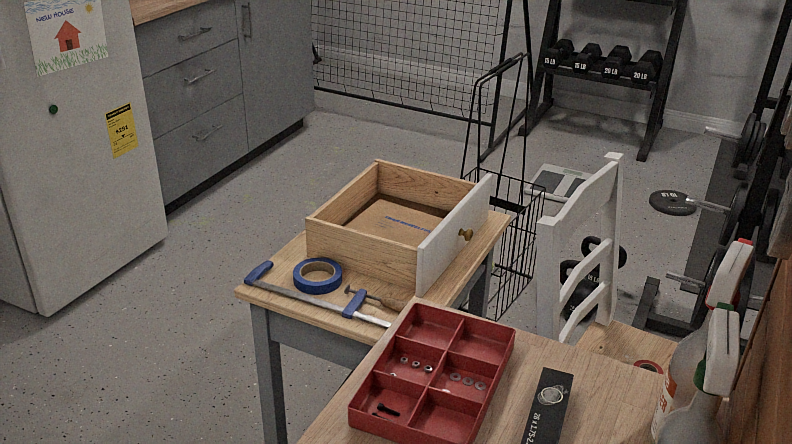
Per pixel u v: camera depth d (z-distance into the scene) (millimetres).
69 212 2411
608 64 3549
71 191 2396
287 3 3386
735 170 3566
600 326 1822
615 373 1033
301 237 1838
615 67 3542
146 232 2774
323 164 3548
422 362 1038
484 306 2070
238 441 2066
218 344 2414
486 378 1013
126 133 2550
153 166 2717
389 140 3797
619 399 990
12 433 2074
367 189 1952
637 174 3526
